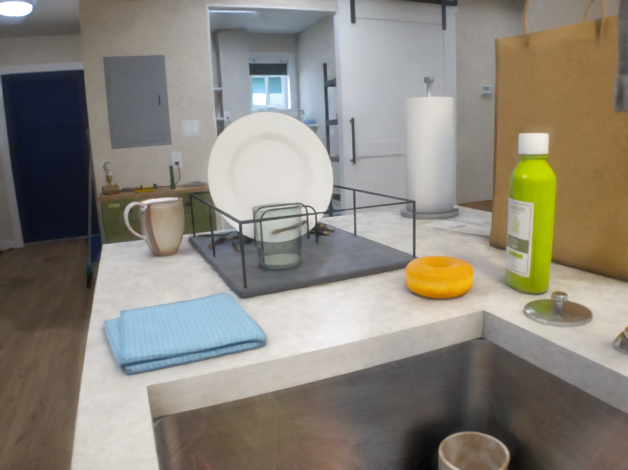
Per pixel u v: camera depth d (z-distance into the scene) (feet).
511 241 2.052
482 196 14.124
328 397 1.658
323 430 1.671
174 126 10.389
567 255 2.331
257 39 19.497
